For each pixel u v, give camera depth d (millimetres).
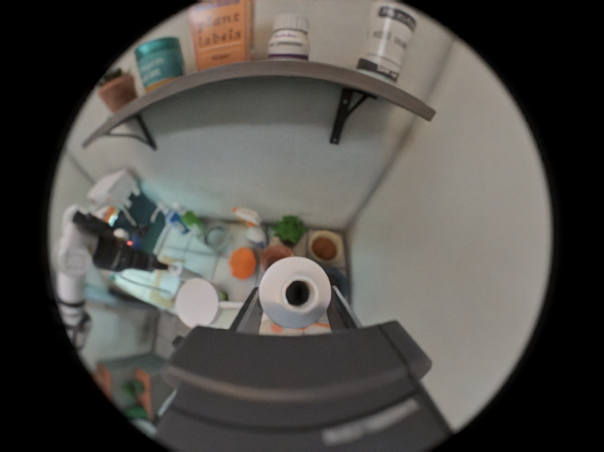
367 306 385
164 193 457
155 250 482
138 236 213
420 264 217
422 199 221
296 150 330
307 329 439
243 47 78
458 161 126
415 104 90
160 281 431
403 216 282
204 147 304
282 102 220
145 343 601
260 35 91
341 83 94
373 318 338
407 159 256
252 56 99
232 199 509
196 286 204
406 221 271
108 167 246
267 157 350
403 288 253
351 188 433
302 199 499
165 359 655
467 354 69
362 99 130
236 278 507
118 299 431
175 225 491
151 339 687
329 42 104
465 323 94
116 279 360
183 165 347
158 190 435
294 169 385
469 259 114
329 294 91
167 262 481
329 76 88
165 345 733
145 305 678
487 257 85
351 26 69
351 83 91
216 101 200
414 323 194
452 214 151
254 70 82
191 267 497
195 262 512
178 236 560
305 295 172
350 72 81
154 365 491
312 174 398
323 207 530
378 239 386
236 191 470
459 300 117
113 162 239
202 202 524
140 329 602
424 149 198
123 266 155
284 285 72
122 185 264
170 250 517
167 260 486
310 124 265
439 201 178
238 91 190
